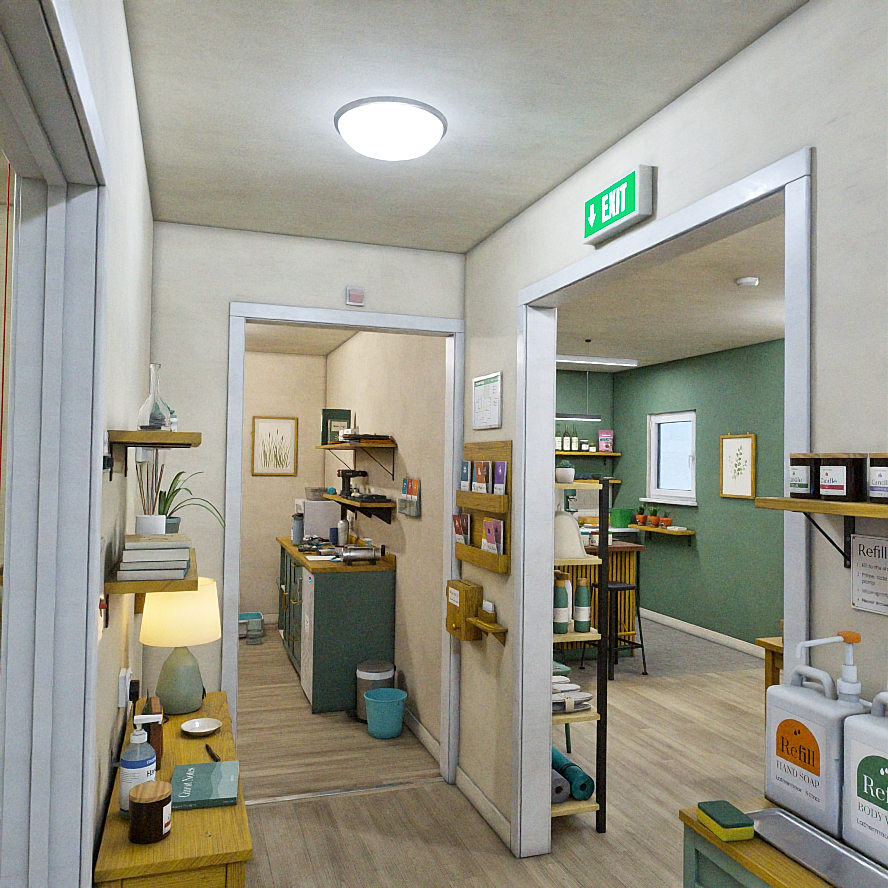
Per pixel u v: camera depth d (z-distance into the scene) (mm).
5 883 1278
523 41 1872
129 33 1863
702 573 6987
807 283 1667
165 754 1962
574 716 3214
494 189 2886
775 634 6110
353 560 4869
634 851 3084
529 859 3010
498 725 3257
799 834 1411
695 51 1906
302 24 1814
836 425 1597
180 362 3353
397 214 3194
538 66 1989
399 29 1829
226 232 3426
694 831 1477
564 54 1929
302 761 3956
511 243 3240
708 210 1987
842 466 1432
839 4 1614
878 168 1513
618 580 6193
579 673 5705
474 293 3648
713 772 3894
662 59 1946
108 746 1805
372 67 2007
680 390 7360
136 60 1989
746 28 1803
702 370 7051
